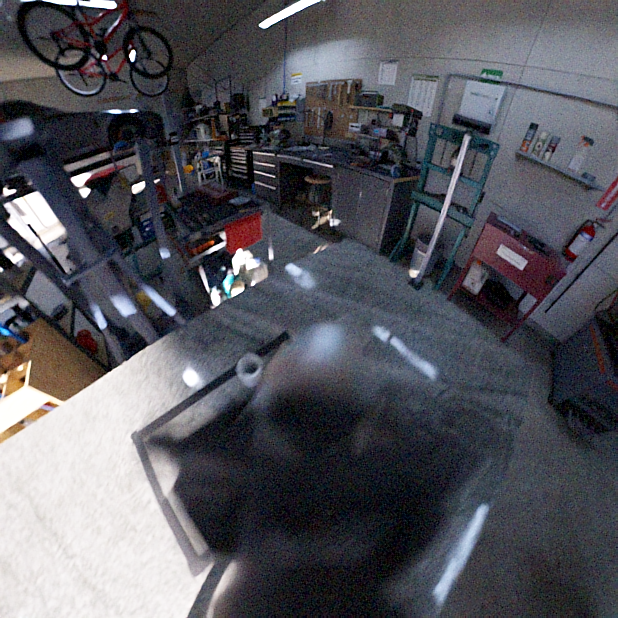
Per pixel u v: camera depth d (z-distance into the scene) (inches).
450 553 11.24
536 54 26.36
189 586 8.84
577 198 38.14
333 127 91.56
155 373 23.13
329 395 4.03
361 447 2.13
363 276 37.84
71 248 20.00
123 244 93.03
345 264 39.81
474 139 44.68
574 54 21.22
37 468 11.42
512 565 20.87
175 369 24.00
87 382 31.29
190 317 56.29
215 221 42.65
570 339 52.22
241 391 23.28
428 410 22.38
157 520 12.03
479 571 21.44
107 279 26.89
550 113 32.38
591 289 44.50
